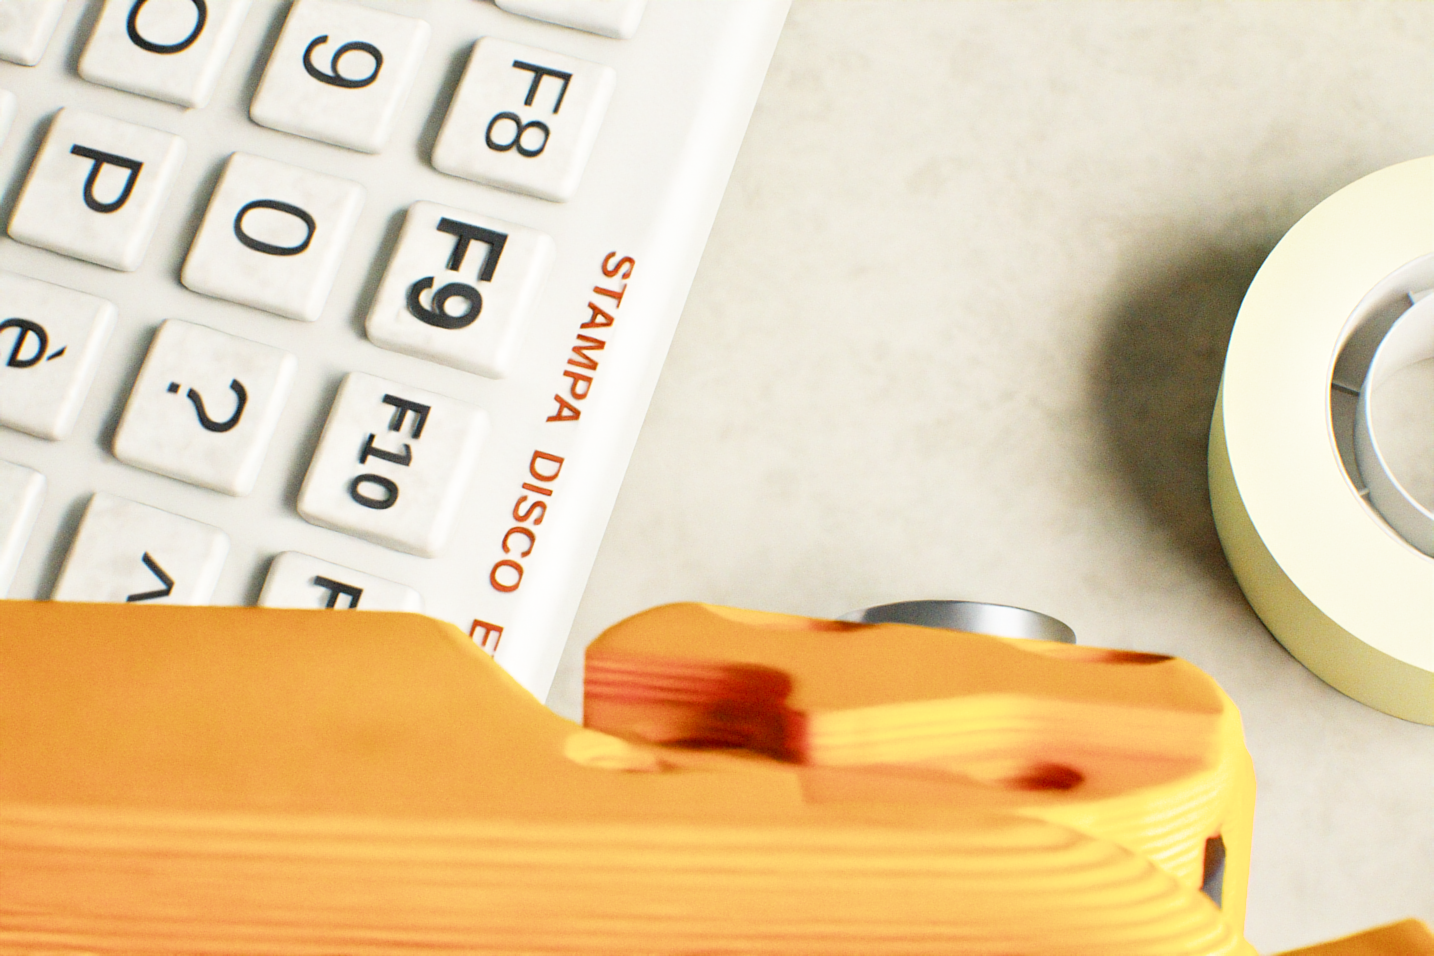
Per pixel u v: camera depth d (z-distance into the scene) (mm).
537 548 257
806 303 280
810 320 279
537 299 265
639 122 271
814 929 62
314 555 259
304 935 62
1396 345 260
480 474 260
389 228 270
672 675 80
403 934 62
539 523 258
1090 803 71
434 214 266
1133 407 273
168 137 272
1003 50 287
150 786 64
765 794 65
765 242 283
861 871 62
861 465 274
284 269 266
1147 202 280
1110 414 273
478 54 272
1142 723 75
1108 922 62
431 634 81
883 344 278
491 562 257
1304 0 286
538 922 62
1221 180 280
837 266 281
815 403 276
